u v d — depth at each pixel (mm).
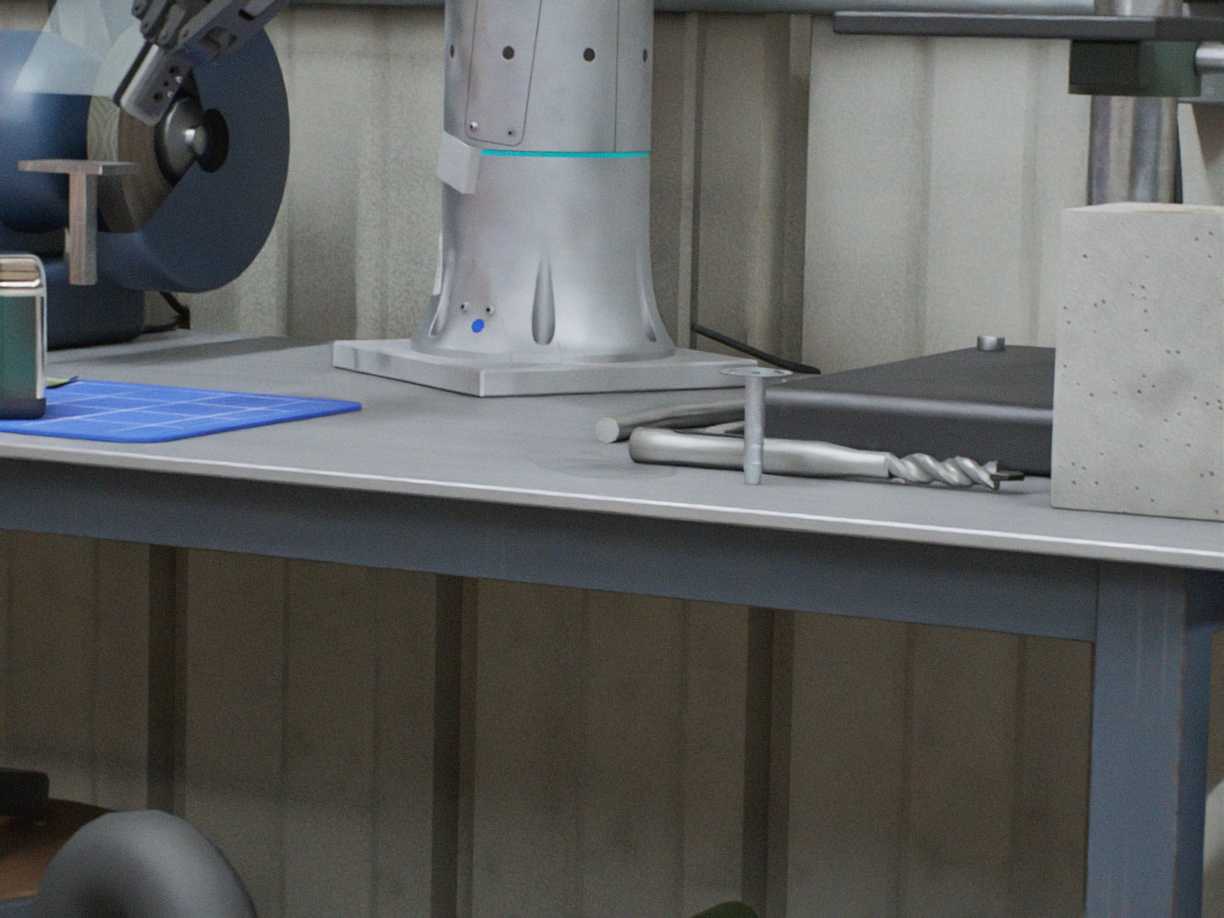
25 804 2180
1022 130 2170
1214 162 2117
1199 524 1594
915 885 2249
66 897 1809
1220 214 1606
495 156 2108
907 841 2249
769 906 2319
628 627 2325
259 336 2409
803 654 2270
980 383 1845
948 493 1680
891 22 1795
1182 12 2068
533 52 2094
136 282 2220
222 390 2061
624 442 1853
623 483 1689
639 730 2329
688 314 2287
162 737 2514
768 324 2269
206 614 2475
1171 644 1555
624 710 2332
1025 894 2216
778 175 2261
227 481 1777
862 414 1784
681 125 2274
